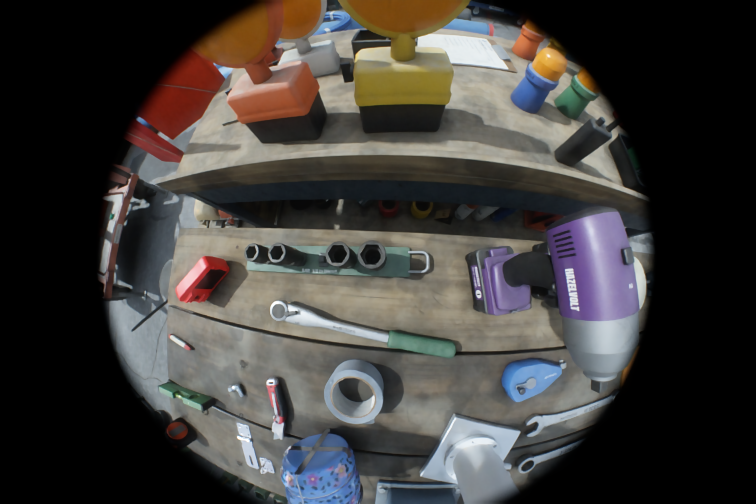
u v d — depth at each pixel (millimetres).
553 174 252
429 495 231
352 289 351
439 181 337
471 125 330
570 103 288
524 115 327
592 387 104
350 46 423
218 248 397
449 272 341
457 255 345
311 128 320
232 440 307
